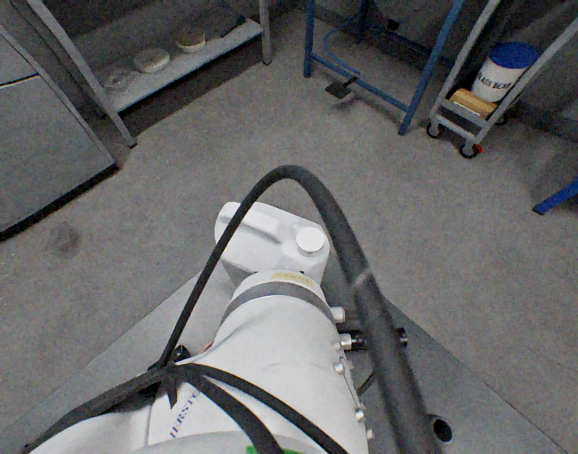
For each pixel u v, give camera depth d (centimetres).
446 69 192.9
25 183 134.3
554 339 121.7
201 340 42.9
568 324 124.5
